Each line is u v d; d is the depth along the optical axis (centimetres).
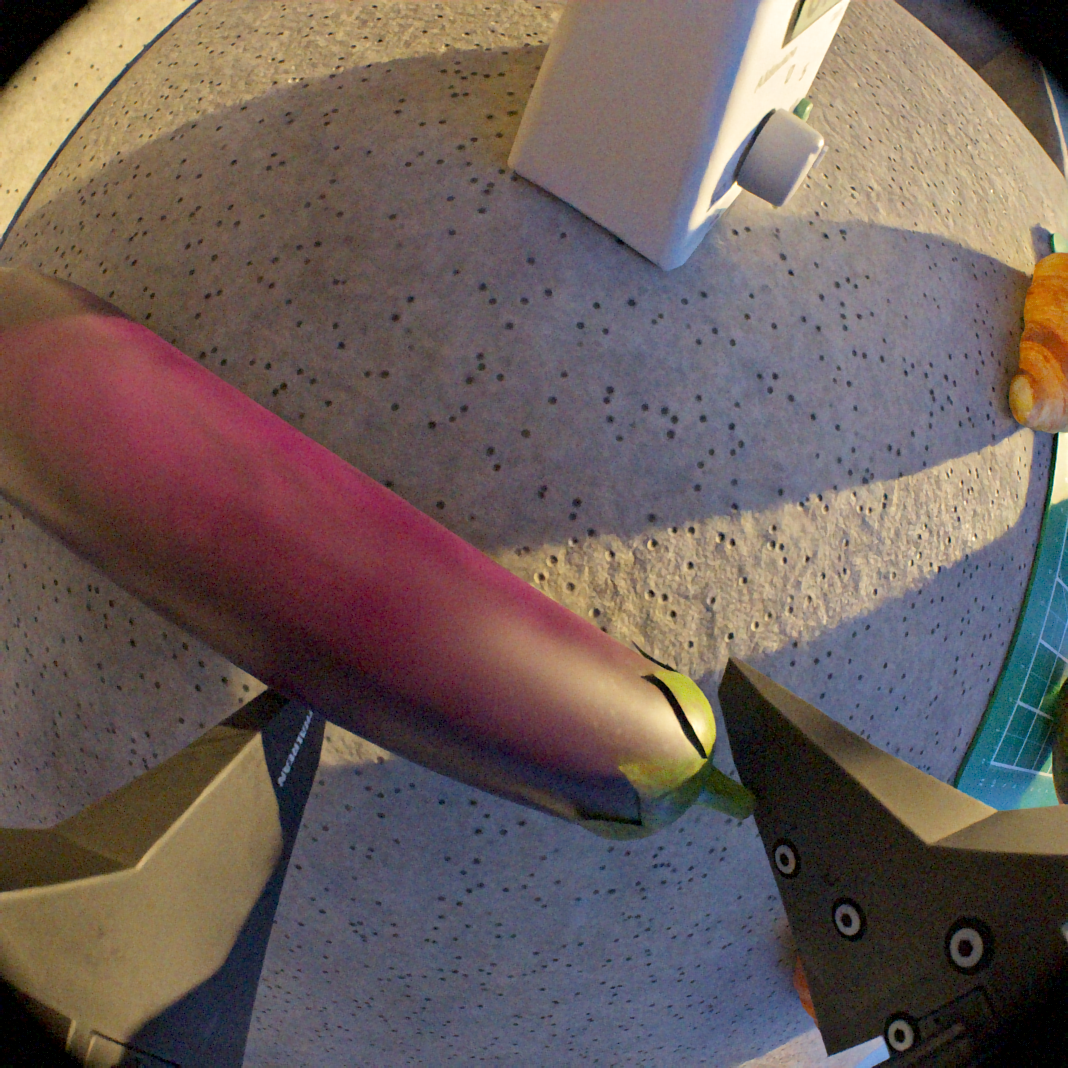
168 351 6.8
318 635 6.1
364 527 6.6
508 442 10.1
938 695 11.7
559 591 10.5
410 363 9.9
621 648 7.7
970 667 11.8
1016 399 10.4
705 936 11.7
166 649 9.8
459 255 9.7
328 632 6.1
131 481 5.7
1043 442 11.6
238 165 9.0
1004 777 12.3
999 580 11.7
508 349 10.0
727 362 10.4
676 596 10.7
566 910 11.1
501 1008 11.4
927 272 10.7
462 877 10.8
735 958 11.9
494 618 6.7
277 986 10.7
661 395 10.3
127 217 8.8
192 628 6.4
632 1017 11.8
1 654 9.2
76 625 9.5
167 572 5.9
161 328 9.2
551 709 6.5
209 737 6.0
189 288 9.2
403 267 9.7
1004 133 10.8
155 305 9.1
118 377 5.8
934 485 11.2
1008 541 11.7
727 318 10.3
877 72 10.1
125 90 8.1
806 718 7.1
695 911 11.5
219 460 6.1
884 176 10.4
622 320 10.1
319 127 9.1
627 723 6.7
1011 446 11.4
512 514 10.3
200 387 6.6
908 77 10.2
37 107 6.0
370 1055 11.3
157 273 9.1
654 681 7.4
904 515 11.1
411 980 11.0
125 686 9.7
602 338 10.1
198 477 5.9
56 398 5.3
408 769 10.5
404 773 10.5
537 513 10.3
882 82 10.2
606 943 11.4
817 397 10.6
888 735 11.6
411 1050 11.3
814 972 5.3
